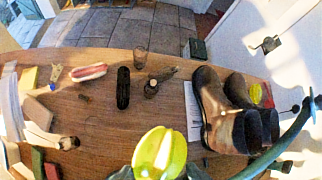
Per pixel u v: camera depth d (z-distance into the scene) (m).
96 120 0.303
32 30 1.090
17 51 0.253
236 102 0.353
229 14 0.946
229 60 0.992
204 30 1.820
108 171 0.265
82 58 0.344
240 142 0.189
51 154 0.223
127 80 0.331
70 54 0.337
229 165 0.345
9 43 0.423
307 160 0.168
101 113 0.313
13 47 0.526
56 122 0.264
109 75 0.351
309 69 0.259
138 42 1.452
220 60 1.138
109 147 0.290
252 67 0.713
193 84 0.384
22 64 0.260
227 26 1.005
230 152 0.224
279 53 0.468
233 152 0.211
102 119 0.309
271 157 0.114
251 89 0.456
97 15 1.460
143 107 0.347
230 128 0.225
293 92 0.356
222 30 1.096
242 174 0.130
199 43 1.304
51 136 0.244
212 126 0.299
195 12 1.933
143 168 0.124
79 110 0.298
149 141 0.132
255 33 0.658
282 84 0.454
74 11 1.400
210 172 0.325
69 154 0.247
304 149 0.218
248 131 0.235
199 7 1.803
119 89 0.342
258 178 0.348
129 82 0.331
